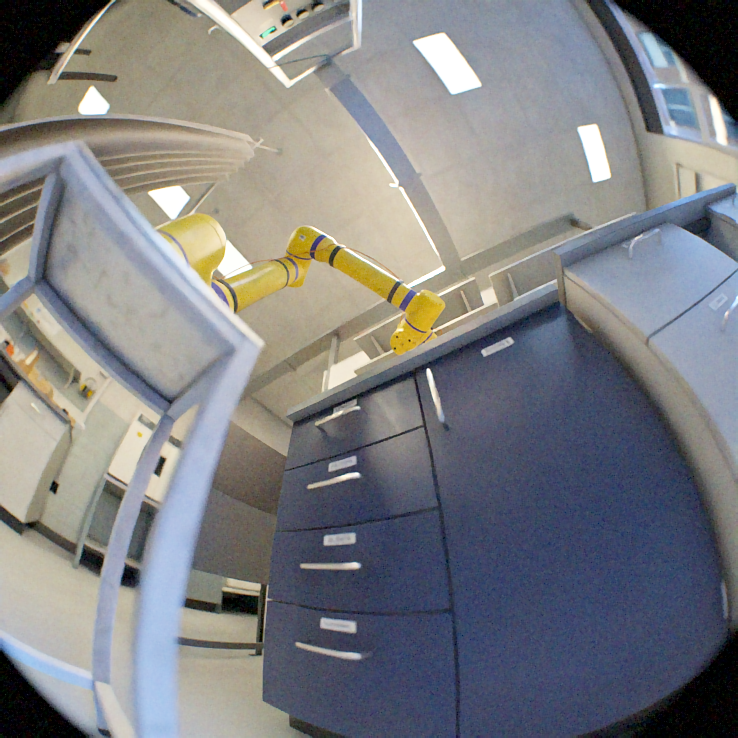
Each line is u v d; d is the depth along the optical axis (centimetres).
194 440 19.7
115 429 163.8
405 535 35.9
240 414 321.9
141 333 30.1
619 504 19.3
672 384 17.8
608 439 25.3
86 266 20.6
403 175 130.6
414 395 54.7
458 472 38.2
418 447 45.8
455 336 54.1
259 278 74.0
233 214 183.3
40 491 60.6
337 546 40.7
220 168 95.4
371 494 44.7
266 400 359.3
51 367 112.7
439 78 99.7
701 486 10.7
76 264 19.7
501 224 190.2
